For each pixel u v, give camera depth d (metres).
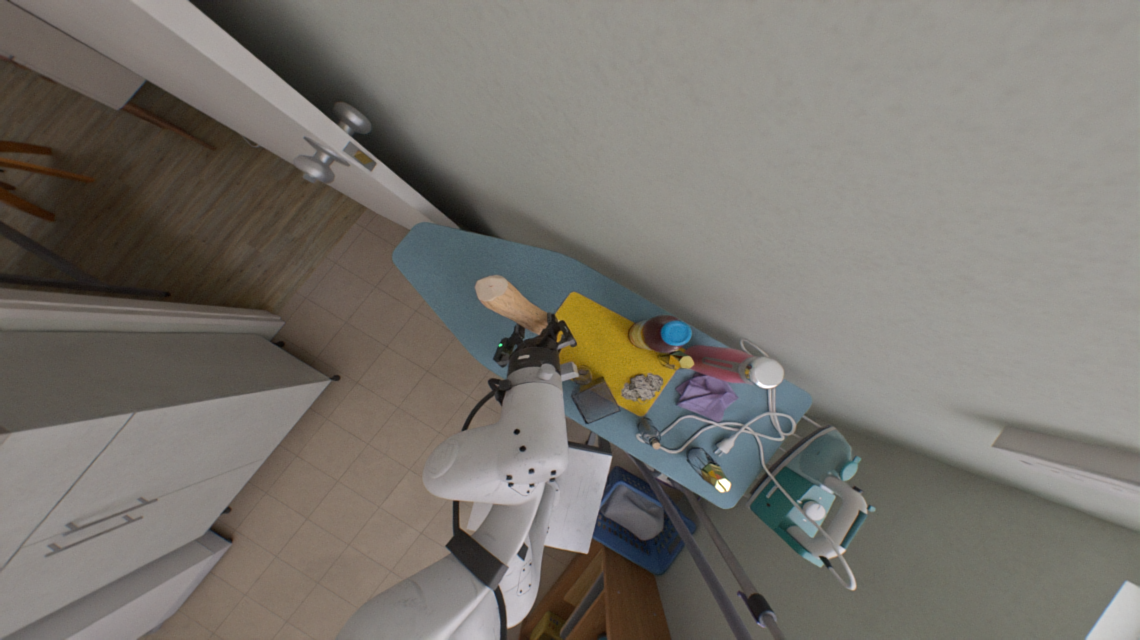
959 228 0.168
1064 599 0.450
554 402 0.282
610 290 0.590
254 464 1.285
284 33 0.436
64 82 1.078
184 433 0.916
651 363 0.579
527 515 0.283
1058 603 0.452
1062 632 0.434
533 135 0.323
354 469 1.422
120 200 1.497
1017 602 0.481
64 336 0.848
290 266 1.473
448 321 0.589
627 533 1.287
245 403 1.032
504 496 0.269
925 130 0.135
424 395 1.437
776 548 0.867
